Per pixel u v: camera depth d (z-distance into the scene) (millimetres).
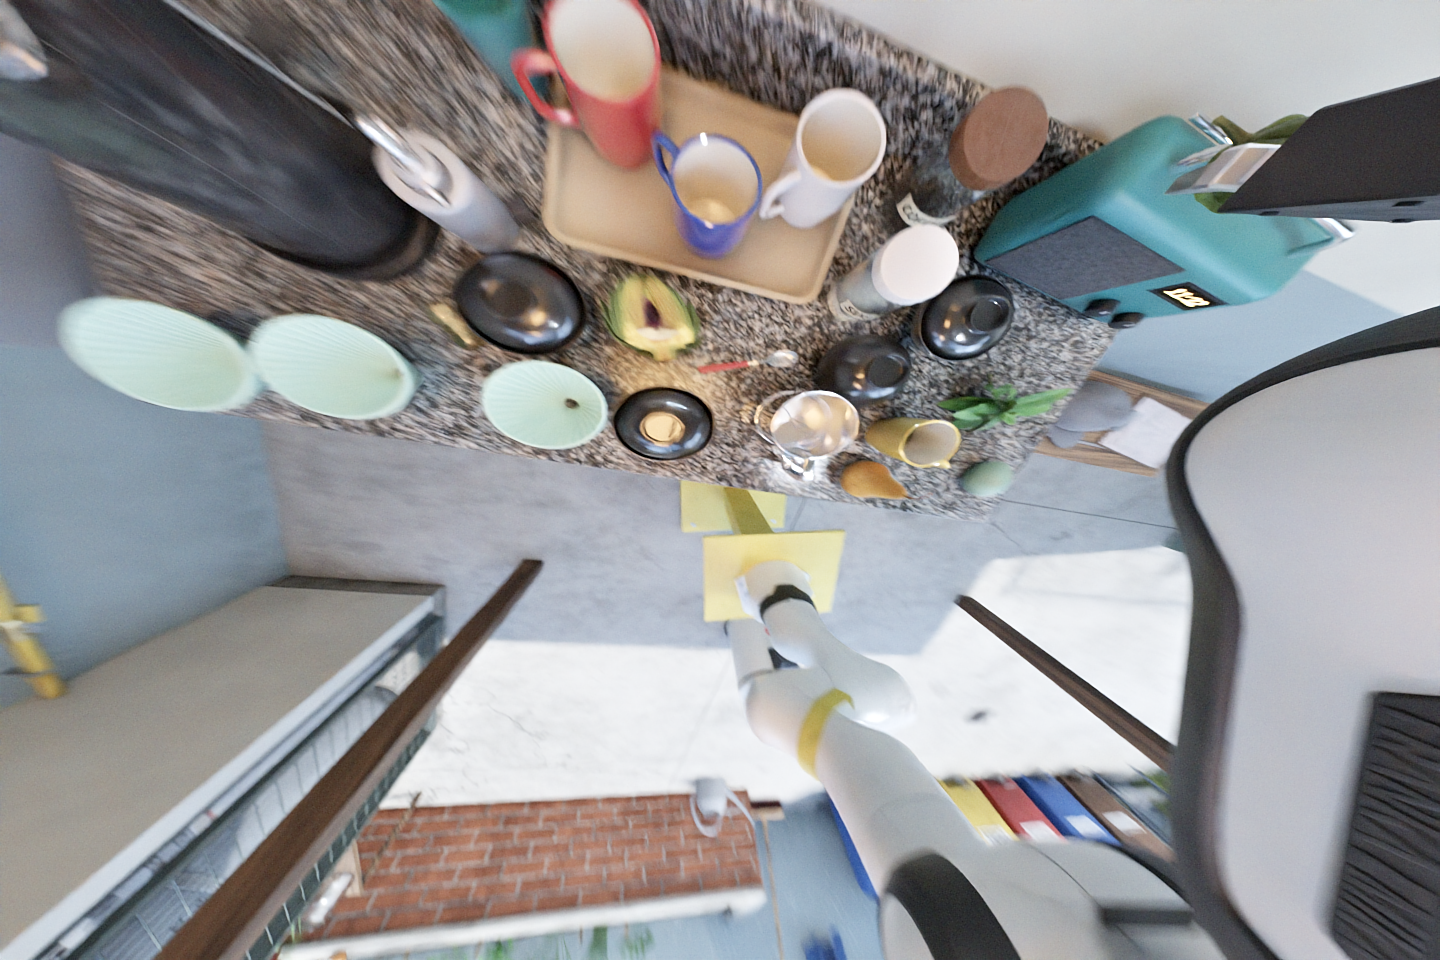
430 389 382
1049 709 2617
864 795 316
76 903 564
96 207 289
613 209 335
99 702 808
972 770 2886
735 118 317
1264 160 153
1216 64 234
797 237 366
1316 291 451
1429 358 63
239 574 1147
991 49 252
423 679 843
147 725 784
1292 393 78
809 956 1982
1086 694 1303
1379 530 66
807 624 589
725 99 302
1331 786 76
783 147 332
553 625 1597
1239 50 224
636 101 245
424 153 237
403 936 1581
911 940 175
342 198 252
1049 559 1883
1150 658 2499
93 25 148
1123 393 878
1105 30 228
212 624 1053
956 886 186
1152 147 249
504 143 307
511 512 1330
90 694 820
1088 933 169
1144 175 254
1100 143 304
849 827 314
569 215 332
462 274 298
